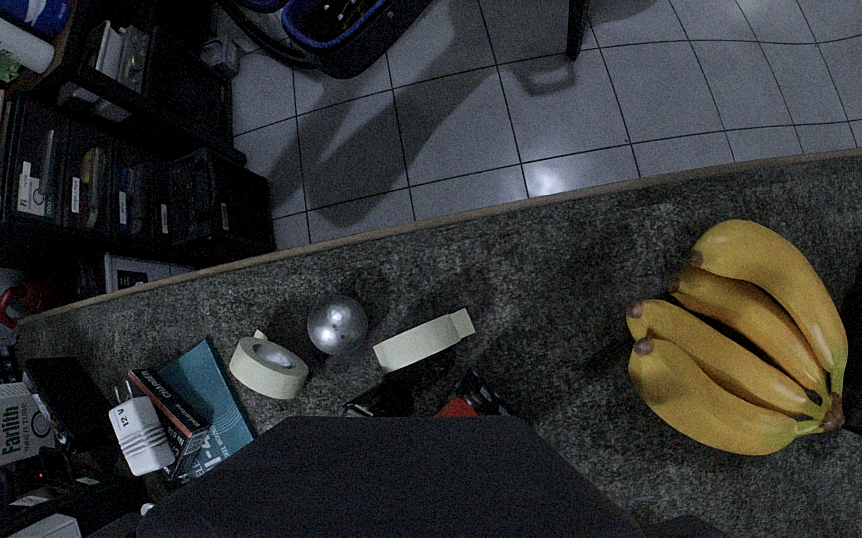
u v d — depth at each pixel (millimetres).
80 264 789
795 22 971
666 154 1043
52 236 650
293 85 1252
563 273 299
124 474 354
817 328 208
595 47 1098
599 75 1090
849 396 205
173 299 354
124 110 821
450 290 312
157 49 920
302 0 640
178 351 349
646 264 289
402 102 1181
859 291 228
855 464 235
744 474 259
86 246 786
